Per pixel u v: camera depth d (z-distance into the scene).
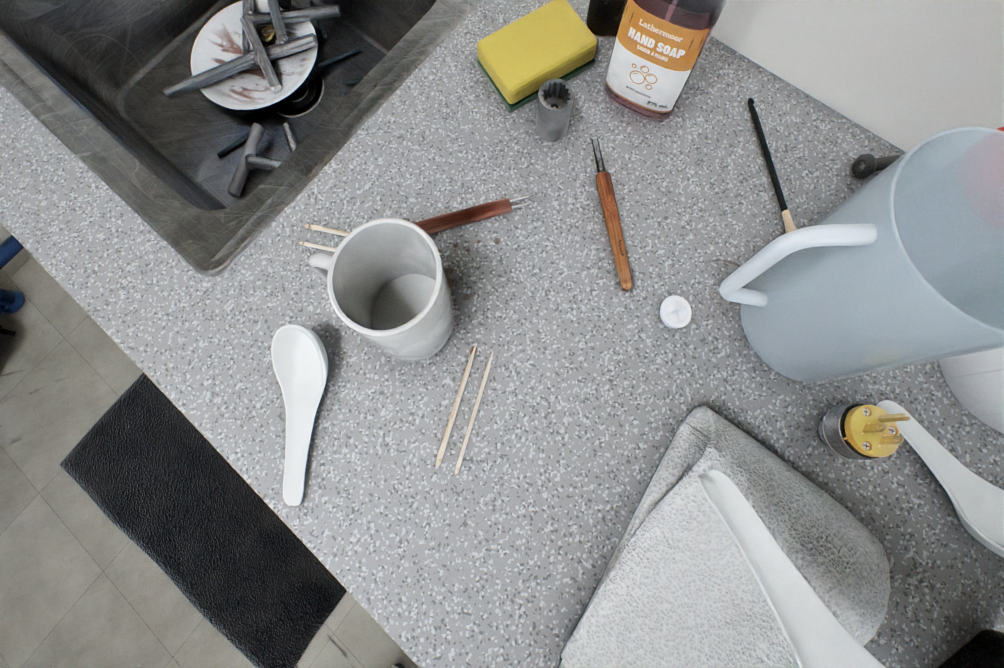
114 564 1.176
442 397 0.367
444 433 0.359
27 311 1.365
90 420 1.275
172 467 1.232
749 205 0.408
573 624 0.322
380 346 0.319
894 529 0.335
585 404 0.363
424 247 0.322
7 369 1.319
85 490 1.221
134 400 1.282
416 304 0.382
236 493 1.211
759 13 0.417
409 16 0.579
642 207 0.409
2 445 1.262
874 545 0.299
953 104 0.372
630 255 0.397
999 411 0.335
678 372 0.369
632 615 0.302
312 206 0.415
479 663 0.317
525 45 0.422
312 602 1.139
